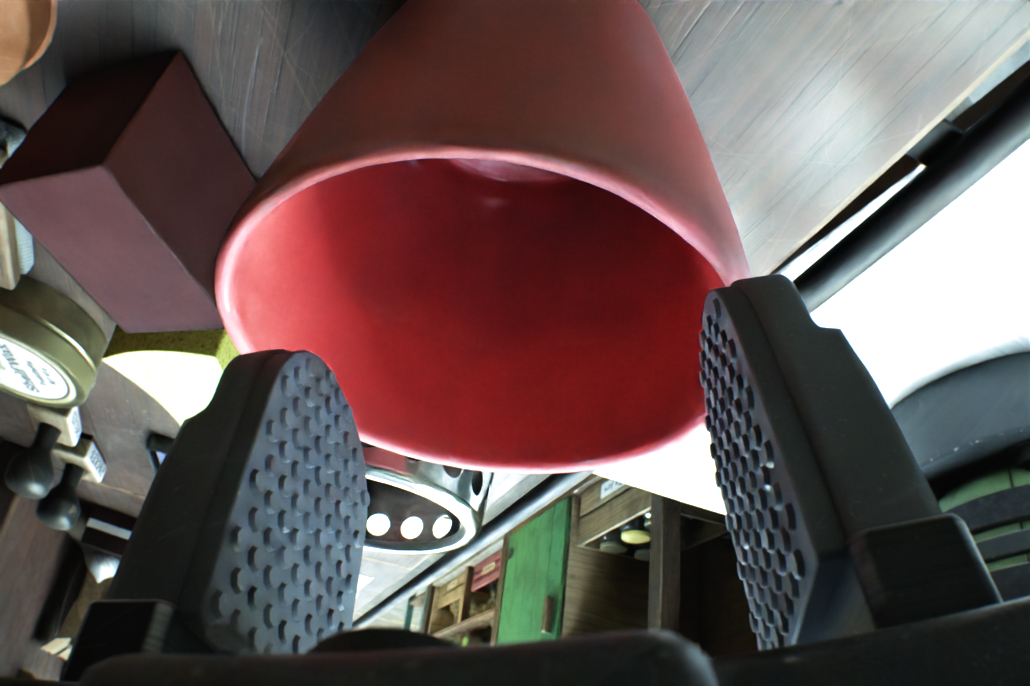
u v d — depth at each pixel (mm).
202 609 65
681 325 157
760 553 78
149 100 176
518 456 177
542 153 90
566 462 173
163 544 71
